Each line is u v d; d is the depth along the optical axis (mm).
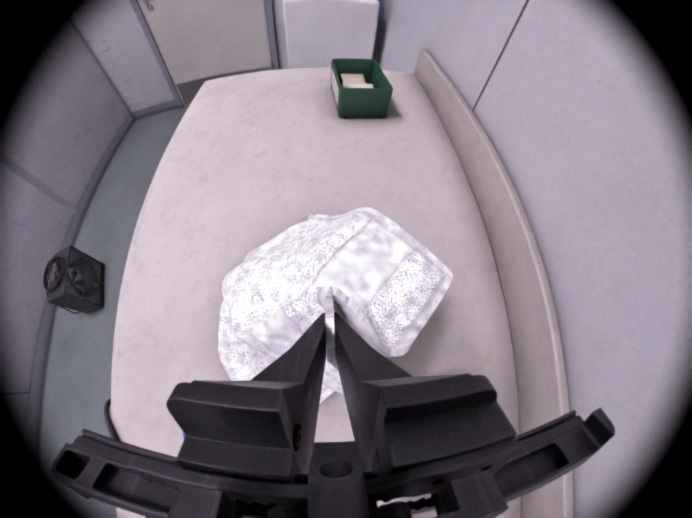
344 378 93
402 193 315
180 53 1219
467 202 321
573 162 160
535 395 195
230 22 1115
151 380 202
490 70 243
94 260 1005
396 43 571
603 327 137
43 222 862
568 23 114
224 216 284
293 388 55
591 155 139
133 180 1341
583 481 118
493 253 292
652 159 88
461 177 339
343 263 162
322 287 117
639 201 103
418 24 408
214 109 371
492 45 221
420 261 171
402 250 172
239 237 275
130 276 243
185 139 337
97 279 1011
